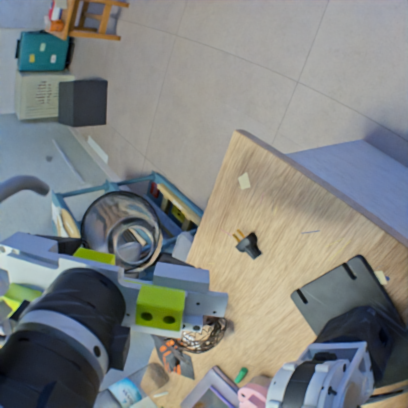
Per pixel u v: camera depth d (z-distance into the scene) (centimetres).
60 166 203.2
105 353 13.3
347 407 18.9
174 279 20.4
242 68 124.0
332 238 34.5
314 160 52.5
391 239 29.1
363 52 87.0
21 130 228.4
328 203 34.2
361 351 23.8
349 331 27.0
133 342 111.1
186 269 21.9
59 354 10.5
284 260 40.1
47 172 191.6
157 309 16.3
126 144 200.1
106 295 16.5
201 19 134.0
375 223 30.4
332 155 60.2
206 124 145.0
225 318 50.6
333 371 20.8
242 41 120.9
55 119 267.2
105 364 13.0
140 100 180.1
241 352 49.8
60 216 123.3
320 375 21.0
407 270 27.9
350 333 26.6
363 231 31.4
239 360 50.7
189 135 154.8
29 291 17.9
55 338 11.2
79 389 9.9
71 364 10.7
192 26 139.0
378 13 78.9
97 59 213.5
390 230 30.0
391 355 28.7
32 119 252.5
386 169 69.0
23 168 185.3
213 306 21.0
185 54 146.1
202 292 20.7
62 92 203.4
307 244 37.1
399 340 27.9
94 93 200.7
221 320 51.7
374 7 79.2
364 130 93.4
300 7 98.7
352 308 32.5
